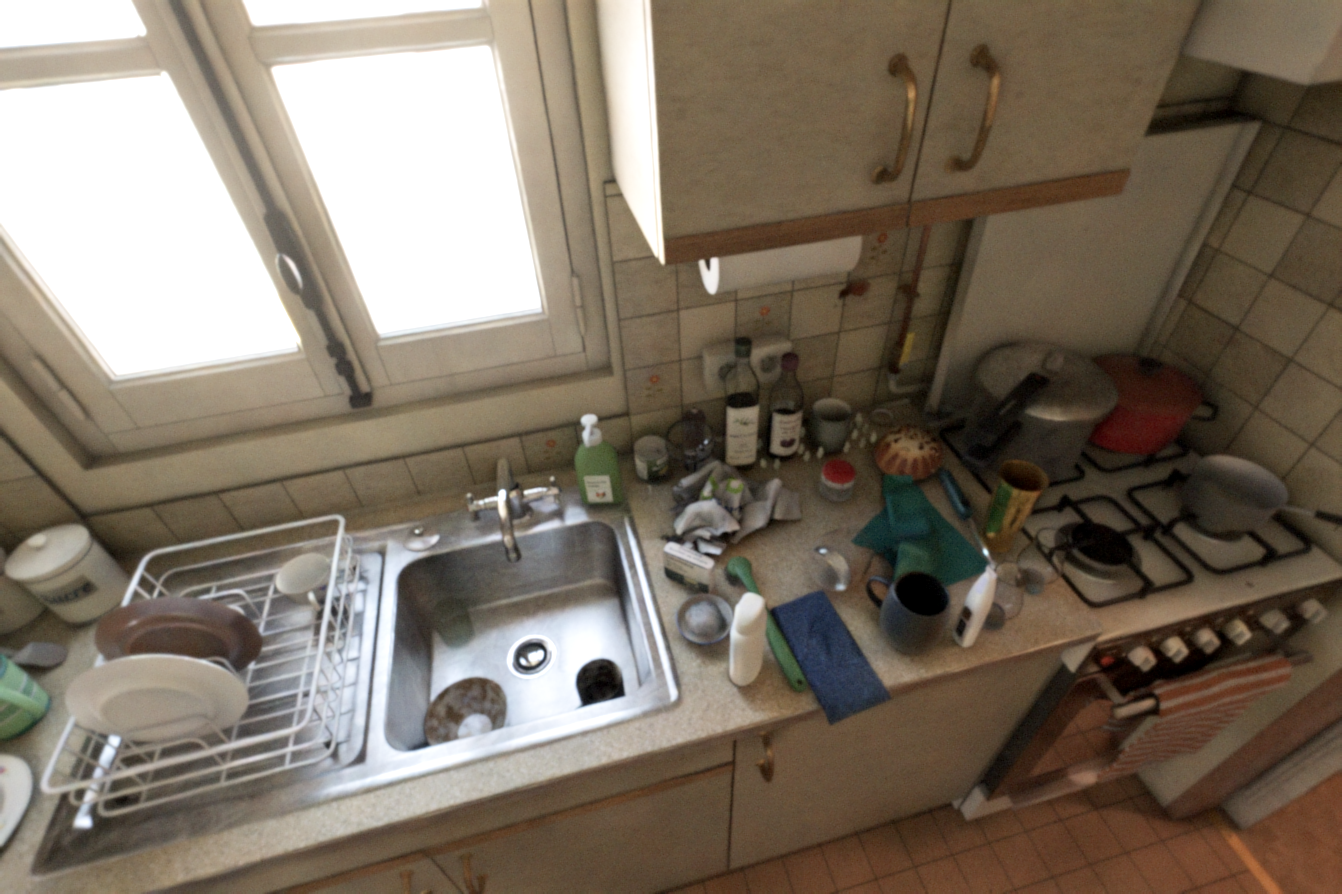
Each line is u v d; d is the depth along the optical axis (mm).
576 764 895
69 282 1143
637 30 636
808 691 958
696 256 747
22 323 944
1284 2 636
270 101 845
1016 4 658
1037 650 1003
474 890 1047
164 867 824
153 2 758
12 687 930
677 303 1148
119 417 1070
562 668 1183
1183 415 1227
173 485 1148
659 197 697
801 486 1269
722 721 930
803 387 1348
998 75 662
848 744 1151
